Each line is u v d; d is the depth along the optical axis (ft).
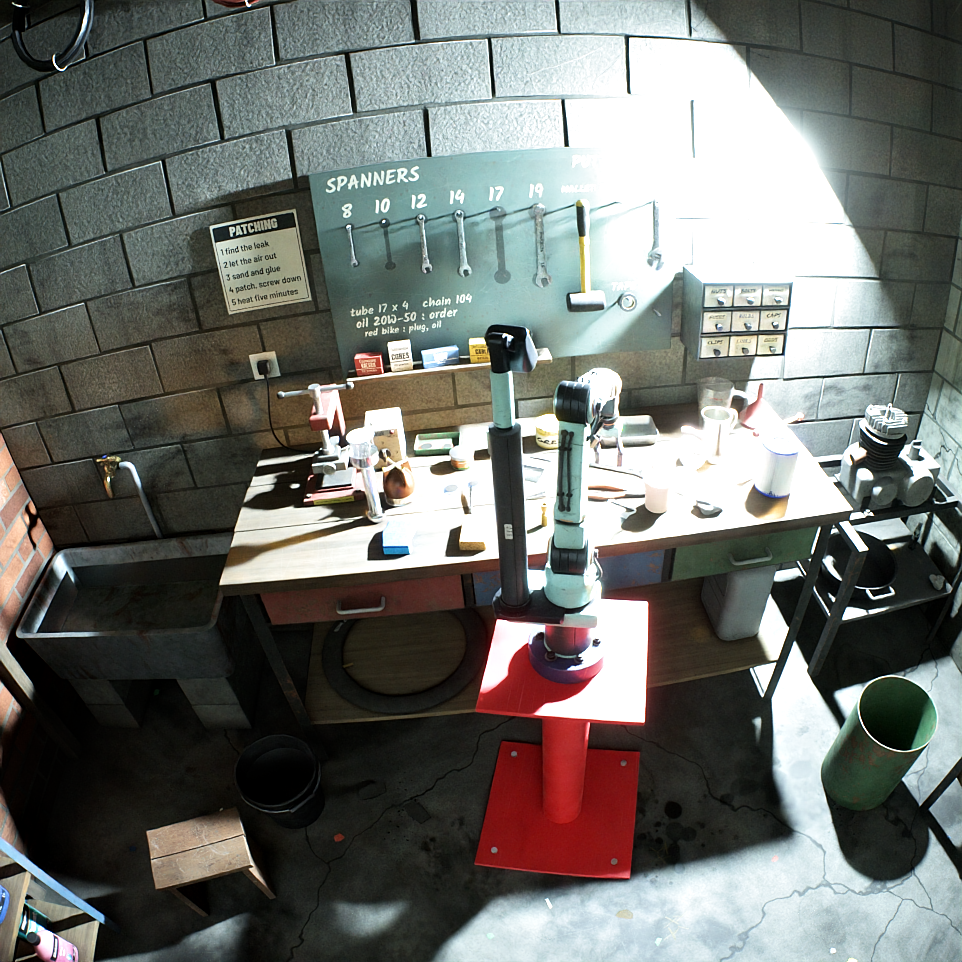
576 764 5.163
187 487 6.889
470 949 4.851
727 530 5.031
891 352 6.507
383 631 7.243
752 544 5.225
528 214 5.450
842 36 4.425
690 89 4.845
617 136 5.110
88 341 5.757
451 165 5.145
